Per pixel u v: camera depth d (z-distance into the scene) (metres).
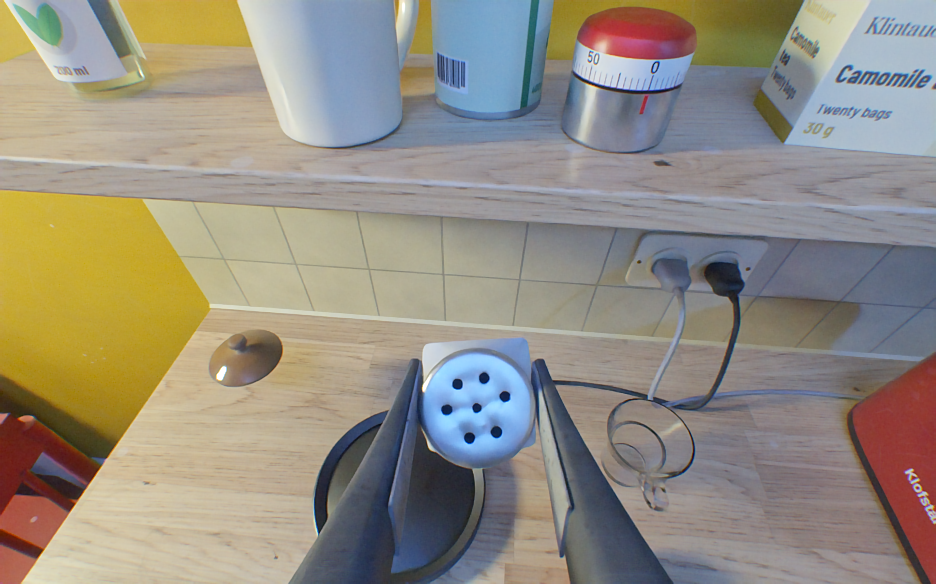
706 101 0.296
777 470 0.475
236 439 0.494
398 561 0.396
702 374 0.563
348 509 0.095
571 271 0.523
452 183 0.219
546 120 0.271
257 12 0.194
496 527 0.432
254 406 0.524
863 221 0.213
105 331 0.734
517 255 0.512
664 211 0.219
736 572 0.406
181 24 0.366
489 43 0.238
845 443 0.498
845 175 0.227
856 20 0.205
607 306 0.563
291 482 0.461
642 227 0.228
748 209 0.214
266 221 0.508
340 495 0.437
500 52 0.242
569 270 0.522
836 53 0.216
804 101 0.237
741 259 0.474
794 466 0.479
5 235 0.580
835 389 0.549
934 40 0.205
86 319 0.713
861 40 0.210
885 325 0.542
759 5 0.320
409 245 0.516
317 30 0.195
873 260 0.470
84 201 0.523
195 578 0.399
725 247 0.468
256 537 0.423
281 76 0.213
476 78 0.253
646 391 0.545
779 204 0.211
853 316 0.536
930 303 0.508
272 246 0.538
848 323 0.545
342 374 0.558
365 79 0.219
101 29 0.262
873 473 0.457
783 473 0.473
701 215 0.219
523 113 0.275
